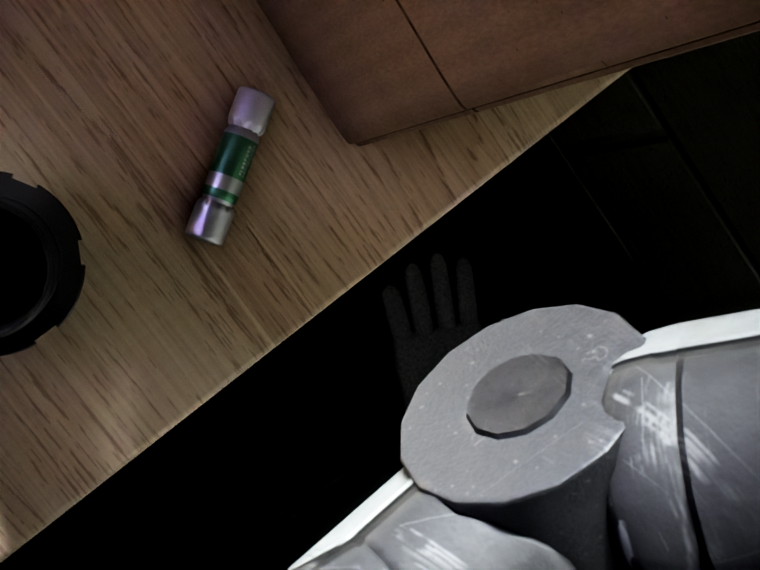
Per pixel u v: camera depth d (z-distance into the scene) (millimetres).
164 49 394
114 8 389
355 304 1146
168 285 397
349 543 105
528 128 432
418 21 295
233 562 1119
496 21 258
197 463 1107
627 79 1002
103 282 391
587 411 102
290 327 409
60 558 1074
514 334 115
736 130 917
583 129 1129
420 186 421
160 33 394
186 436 1103
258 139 395
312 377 1136
